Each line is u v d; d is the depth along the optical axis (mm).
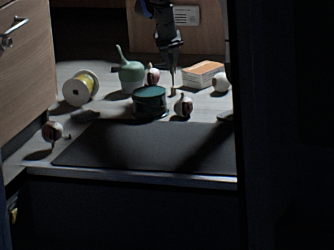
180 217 2367
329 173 1753
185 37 3289
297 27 1707
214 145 2497
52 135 2549
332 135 1729
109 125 2695
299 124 1753
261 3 1728
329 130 1730
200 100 2847
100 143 2572
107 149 2528
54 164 2459
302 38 1708
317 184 1769
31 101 2568
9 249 2250
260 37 1746
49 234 2512
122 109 2825
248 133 1903
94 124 2710
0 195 2219
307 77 1723
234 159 2400
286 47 1724
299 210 1800
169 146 2513
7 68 2439
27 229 2488
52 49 2729
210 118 2701
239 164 1946
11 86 2460
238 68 1905
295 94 1742
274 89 1759
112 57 3328
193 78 2947
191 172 2347
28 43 2547
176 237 2385
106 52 3391
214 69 2968
